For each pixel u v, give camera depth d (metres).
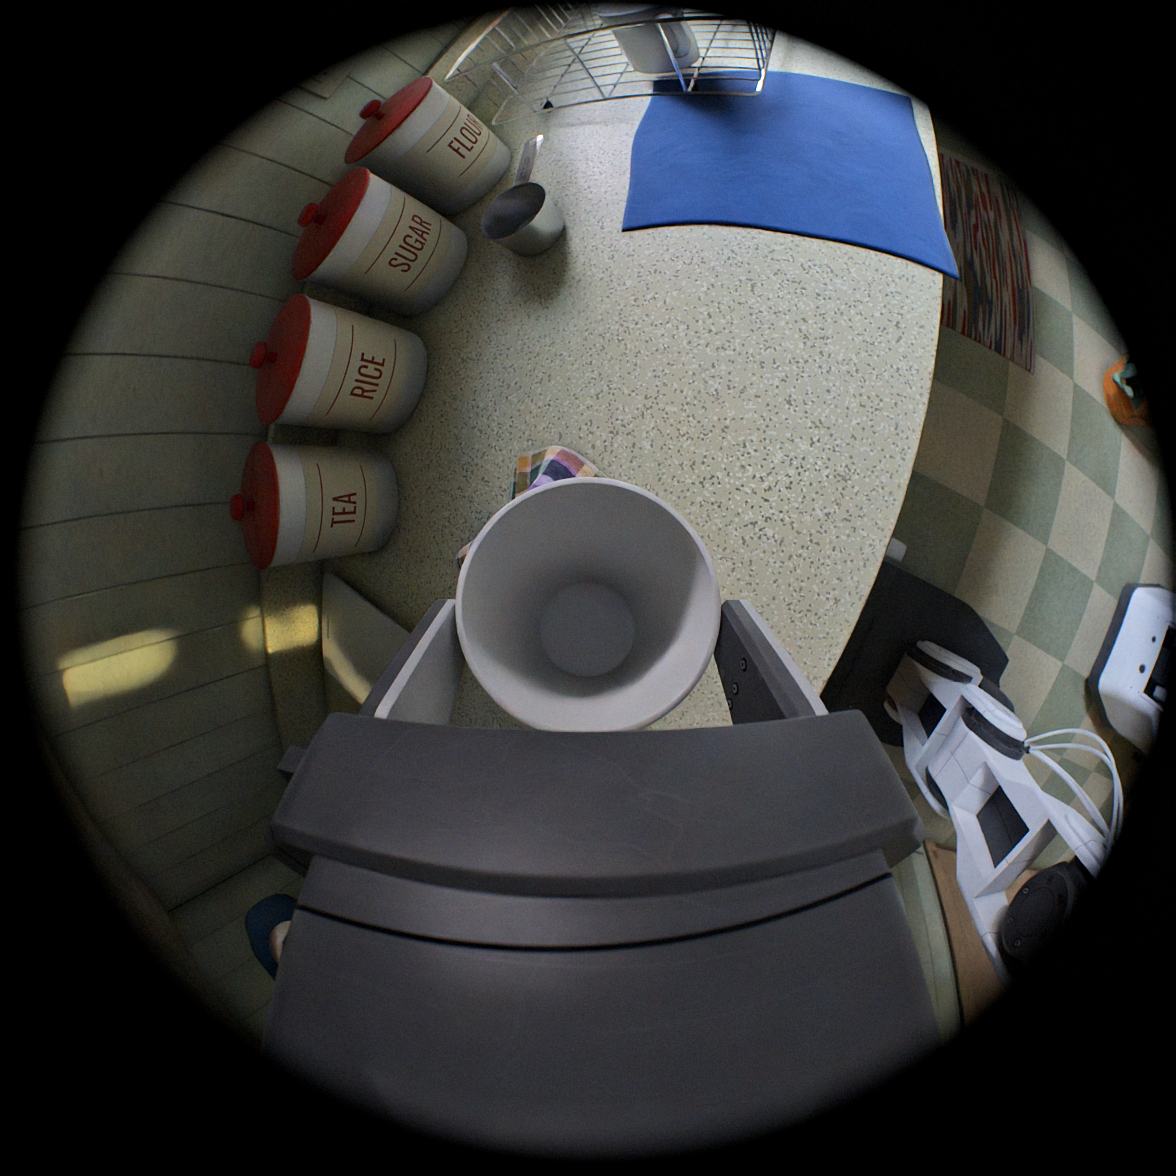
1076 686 0.625
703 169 0.204
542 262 0.281
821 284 0.199
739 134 0.178
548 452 0.297
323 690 0.554
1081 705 0.609
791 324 0.217
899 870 0.813
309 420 0.284
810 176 0.171
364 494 0.351
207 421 0.274
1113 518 0.492
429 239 0.262
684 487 0.272
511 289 0.299
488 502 0.344
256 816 0.461
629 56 0.143
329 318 0.238
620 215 0.244
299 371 0.230
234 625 0.390
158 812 0.268
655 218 0.233
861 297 0.189
